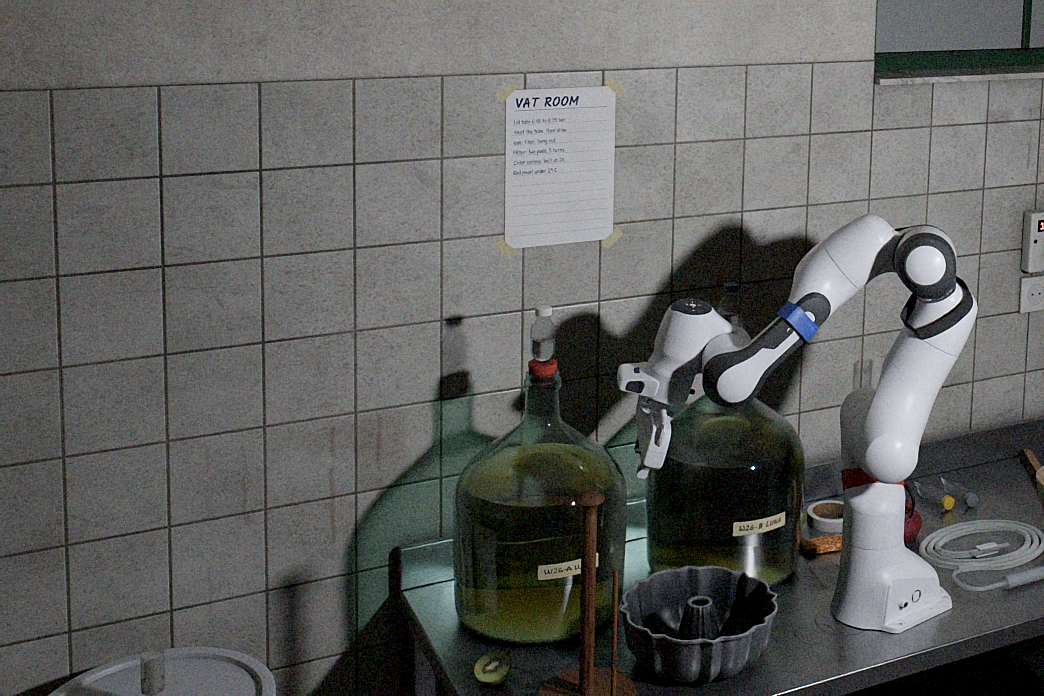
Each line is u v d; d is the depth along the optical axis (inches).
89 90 87.76
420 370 101.02
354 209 97.09
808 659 94.65
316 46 94.51
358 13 95.62
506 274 103.37
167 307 91.78
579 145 104.88
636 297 109.04
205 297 92.89
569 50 103.71
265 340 95.22
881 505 98.46
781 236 115.03
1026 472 126.48
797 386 117.80
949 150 122.62
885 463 94.77
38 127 86.60
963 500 120.17
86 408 90.11
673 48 107.99
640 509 110.47
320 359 97.28
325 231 96.29
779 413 117.24
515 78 101.72
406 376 100.55
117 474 91.58
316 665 100.02
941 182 122.64
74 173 87.95
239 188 93.07
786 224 115.12
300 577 98.59
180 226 91.52
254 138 93.13
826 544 109.84
